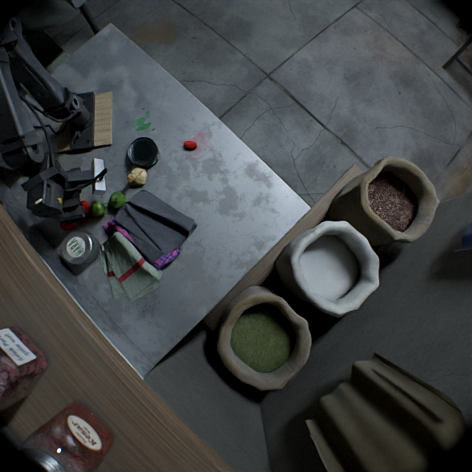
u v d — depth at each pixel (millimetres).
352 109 1712
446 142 1686
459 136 1693
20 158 476
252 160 781
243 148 786
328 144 1680
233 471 300
